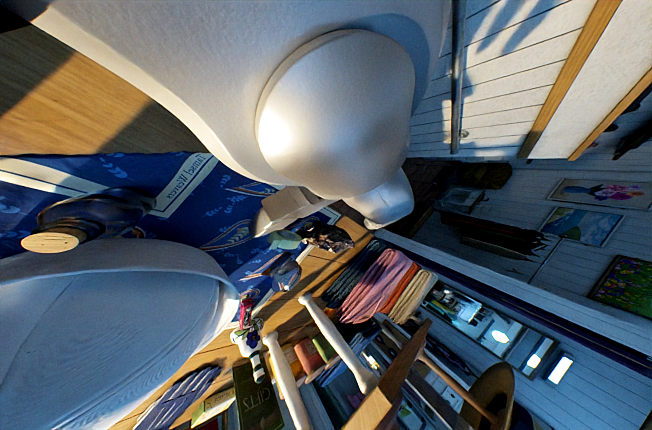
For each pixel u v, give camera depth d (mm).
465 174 2601
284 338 466
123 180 141
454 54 558
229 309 197
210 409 361
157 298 120
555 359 1536
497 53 557
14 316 83
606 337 978
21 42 93
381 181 58
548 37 478
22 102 101
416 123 979
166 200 164
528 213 2249
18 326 81
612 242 1729
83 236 81
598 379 1378
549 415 1407
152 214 163
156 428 299
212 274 149
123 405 100
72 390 82
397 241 1955
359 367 270
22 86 99
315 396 1534
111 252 124
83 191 131
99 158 128
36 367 77
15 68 95
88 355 87
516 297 1203
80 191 130
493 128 791
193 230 192
